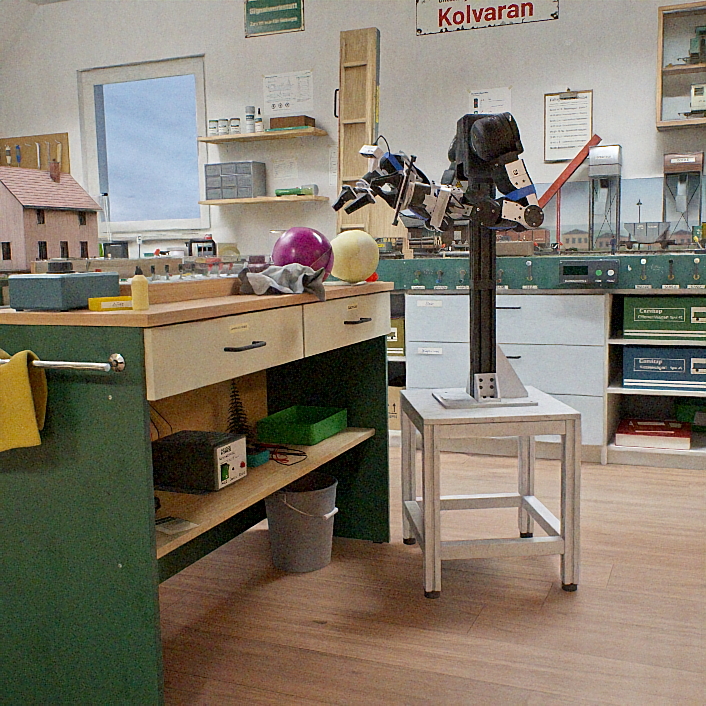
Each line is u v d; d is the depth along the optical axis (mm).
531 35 4051
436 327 3667
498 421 2145
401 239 4124
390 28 4314
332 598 2209
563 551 2202
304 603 2181
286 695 1733
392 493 3141
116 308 1515
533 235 3693
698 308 3290
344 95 3773
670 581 2270
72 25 5065
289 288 1984
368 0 4341
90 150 5161
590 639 1948
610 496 3043
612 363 3600
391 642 1955
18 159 5292
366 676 1802
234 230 4807
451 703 1688
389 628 2027
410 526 2592
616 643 1925
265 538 2681
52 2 5084
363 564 2442
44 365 1445
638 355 3399
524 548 2193
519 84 4101
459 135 2276
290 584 2308
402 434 2549
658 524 2730
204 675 1822
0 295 1708
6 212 2436
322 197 4474
